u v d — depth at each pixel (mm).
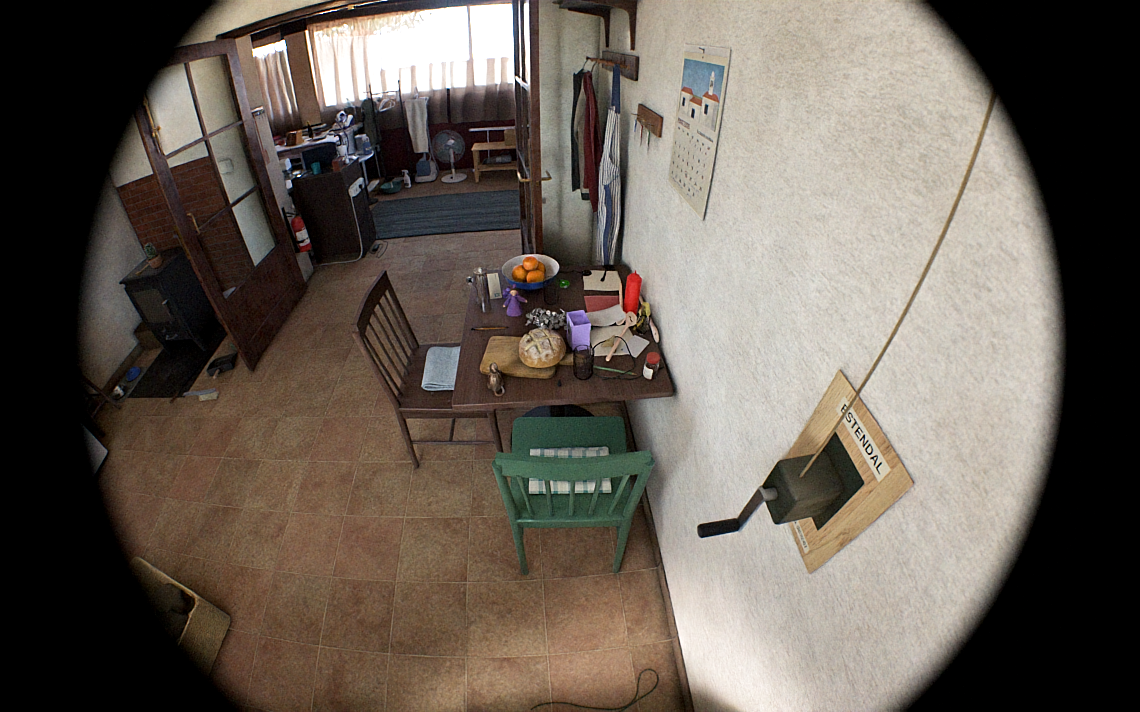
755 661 721
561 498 1317
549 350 1296
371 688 1123
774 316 710
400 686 1146
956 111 278
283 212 2798
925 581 339
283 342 2595
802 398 630
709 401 1038
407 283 3150
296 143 3845
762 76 631
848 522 493
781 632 639
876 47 359
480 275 1482
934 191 333
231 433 1963
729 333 905
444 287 3098
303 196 3026
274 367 2398
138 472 1661
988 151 254
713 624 970
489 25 4164
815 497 499
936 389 356
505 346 1415
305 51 3989
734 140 782
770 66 598
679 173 1111
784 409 687
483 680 1195
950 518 320
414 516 1700
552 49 2116
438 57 4372
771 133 642
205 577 1320
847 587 480
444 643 1291
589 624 1371
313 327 2724
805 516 542
